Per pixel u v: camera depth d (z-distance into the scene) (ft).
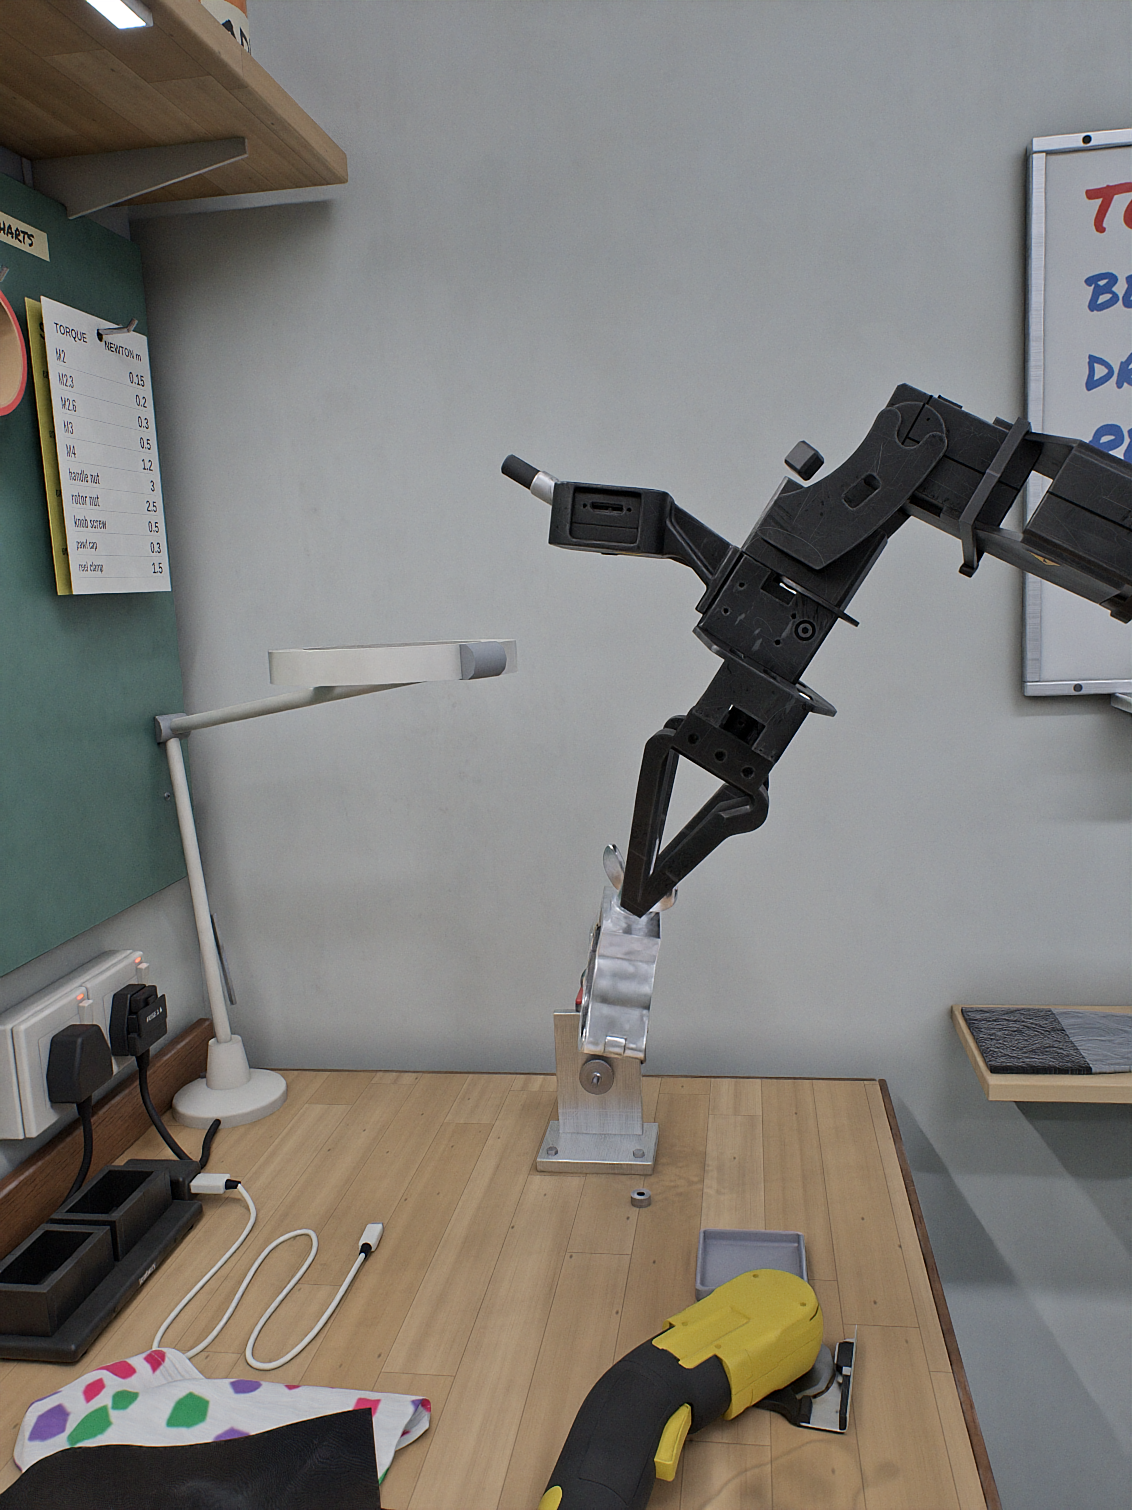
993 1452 3.656
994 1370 3.614
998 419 1.418
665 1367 1.994
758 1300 2.170
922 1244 2.588
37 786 2.803
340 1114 3.364
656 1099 3.363
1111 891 3.344
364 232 3.368
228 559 3.577
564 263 3.301
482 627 3.494
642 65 3.192
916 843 3.404
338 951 3.721
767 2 3.123
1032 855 3.361
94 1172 3.043
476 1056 3.707
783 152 3.173
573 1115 3.104
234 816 3.703
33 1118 2.726
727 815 1.467
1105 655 3.209
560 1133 3.114
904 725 3.358
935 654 3.315
